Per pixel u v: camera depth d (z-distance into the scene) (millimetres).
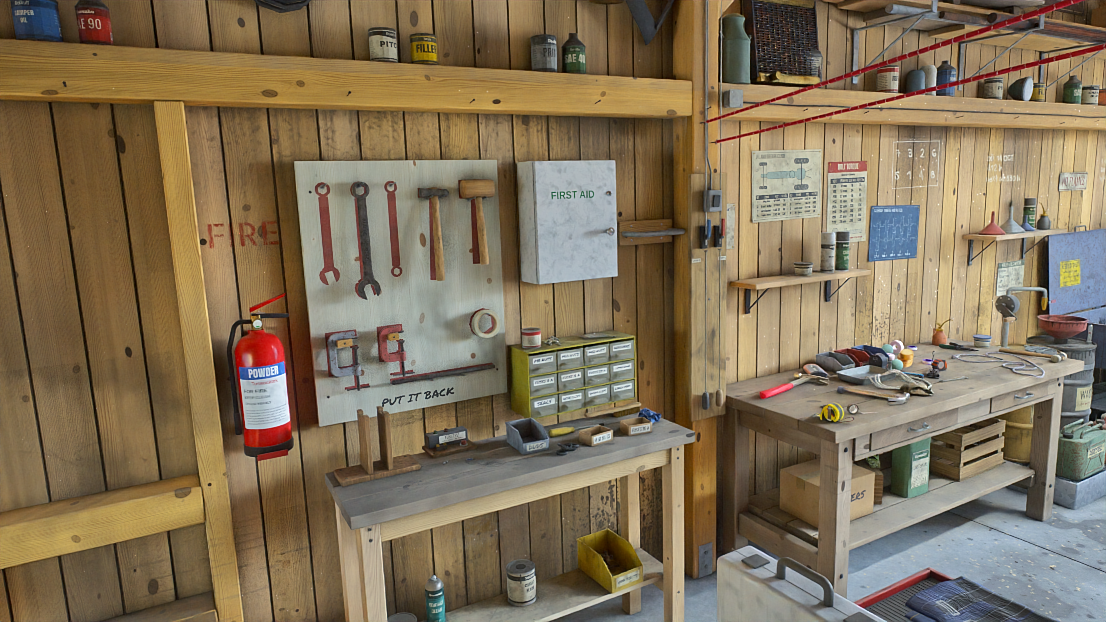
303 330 2414
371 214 2436
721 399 3148
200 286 2120
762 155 3349
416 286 2549
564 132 2811
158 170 2142
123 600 2266
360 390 2466
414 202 2505
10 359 2021
